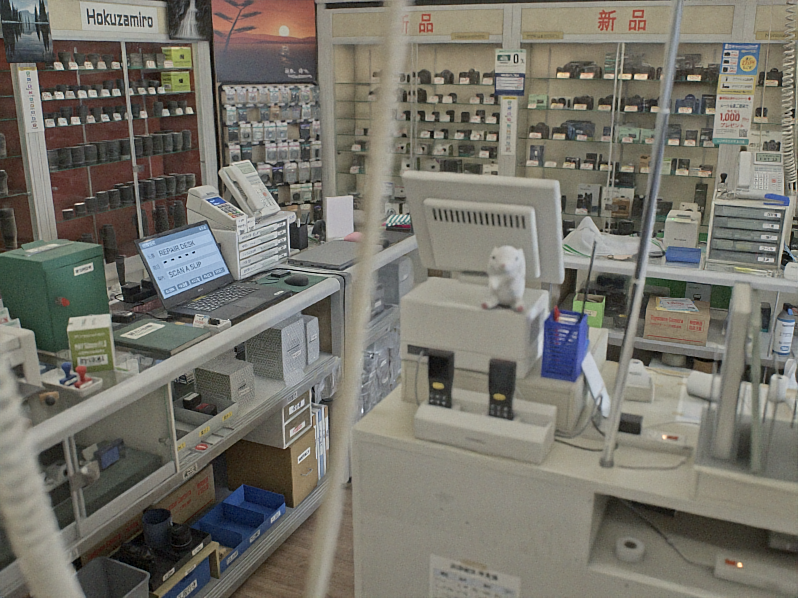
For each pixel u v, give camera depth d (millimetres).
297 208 5730
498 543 1580
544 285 3197
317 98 5545
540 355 1780
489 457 1534
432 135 5475
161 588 2171
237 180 2875
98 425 2166
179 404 2430
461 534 1613
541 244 1683
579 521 1485
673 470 1481
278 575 2572
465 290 1756
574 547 1506
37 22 3785
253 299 2516
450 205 1680
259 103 5367
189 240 2591
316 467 2978
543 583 1561
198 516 2759
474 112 5567
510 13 4848
